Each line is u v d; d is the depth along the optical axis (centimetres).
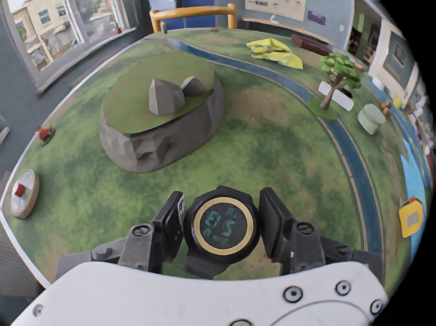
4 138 48.2
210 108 19.1
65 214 15.4
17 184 15.5
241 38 50.0
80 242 13.3
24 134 64.5
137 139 16.1
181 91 17.4
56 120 29.7
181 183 16.5
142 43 59.7
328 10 66.2
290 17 109.1
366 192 10.9
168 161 17.9
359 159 13.9
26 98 59.8
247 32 59.7
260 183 15.2
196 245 7.6
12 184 19.8
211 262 7.1
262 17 127.8
